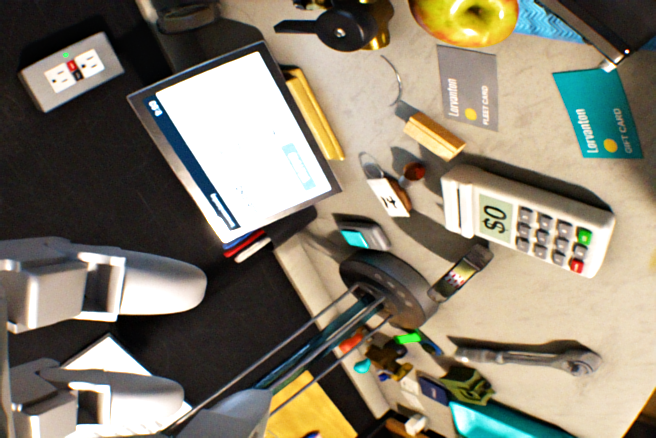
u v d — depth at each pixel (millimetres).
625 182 340
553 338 552
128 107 611
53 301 127
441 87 411
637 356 455
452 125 438
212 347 839
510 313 583
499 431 887
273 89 536
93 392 160
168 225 711
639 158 314
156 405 168
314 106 550
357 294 751
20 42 480
